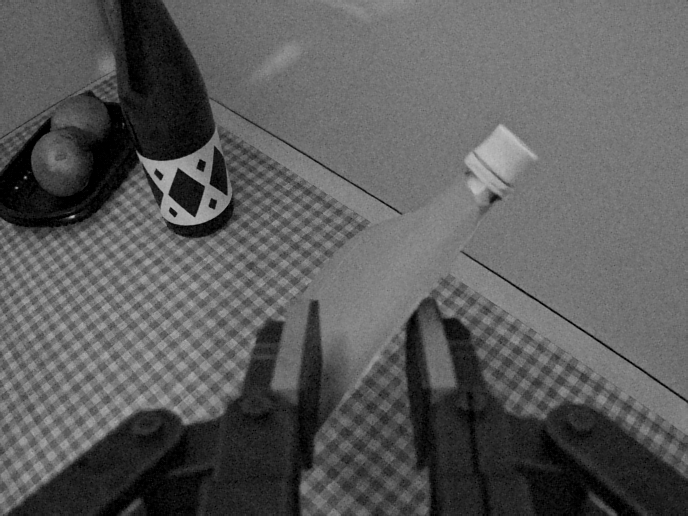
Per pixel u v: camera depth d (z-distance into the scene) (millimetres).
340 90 494
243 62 580
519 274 474
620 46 282
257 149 616
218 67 625
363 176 555
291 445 87
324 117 539
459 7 346
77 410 418
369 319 139
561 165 369
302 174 588
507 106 372
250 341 458
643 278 372
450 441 85
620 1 264
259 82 583
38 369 442
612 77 298
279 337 123
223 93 656
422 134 454
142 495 80
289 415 92
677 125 284
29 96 668
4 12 574
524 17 316
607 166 340
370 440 401
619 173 336
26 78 650
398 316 124
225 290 492
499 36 339
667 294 363
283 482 72
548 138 363
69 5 639
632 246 363
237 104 648
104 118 596
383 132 489
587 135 338
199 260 515
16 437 400
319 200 561
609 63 294
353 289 166
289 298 485
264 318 472
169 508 88
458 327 125
